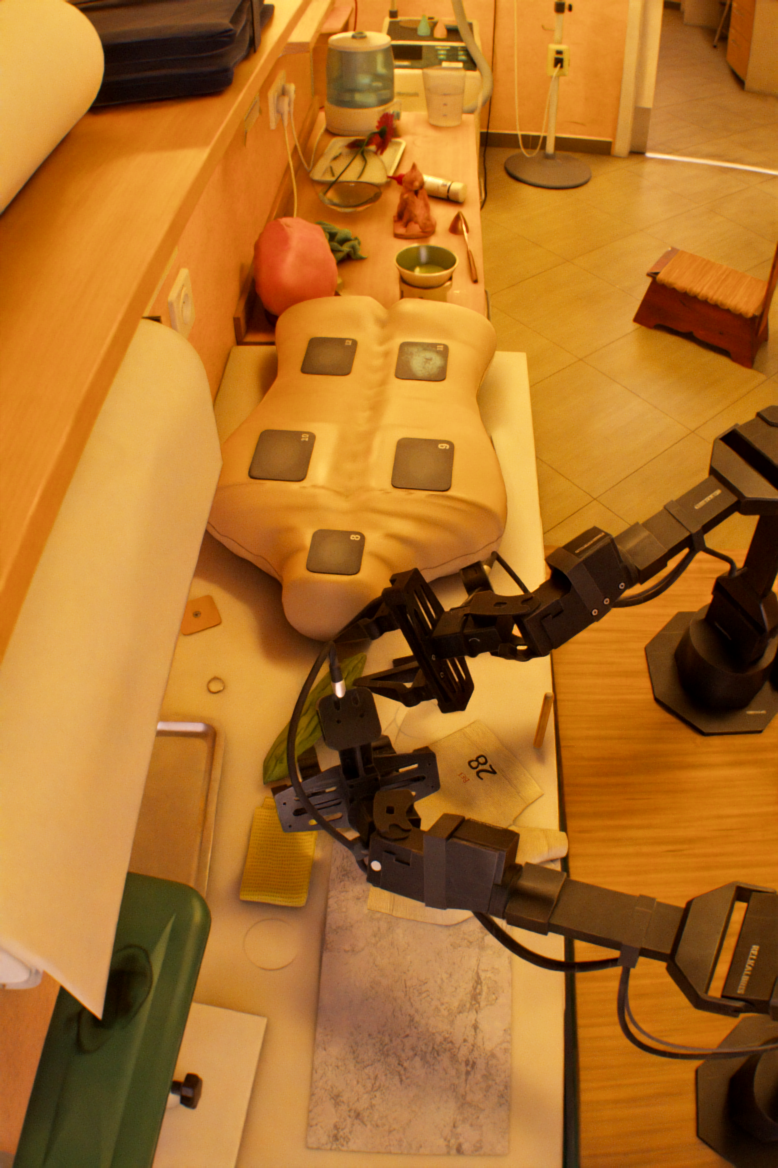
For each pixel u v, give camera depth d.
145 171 0.490
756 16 4.536
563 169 3.800
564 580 0.859
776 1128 0.758
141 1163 0.522
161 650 0.659
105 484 0.602
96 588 0.557
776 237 3.551
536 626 0.842
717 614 1.169
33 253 0.430
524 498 1.249
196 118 0.546
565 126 3.952
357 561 1.027
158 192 0.469
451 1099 0.739
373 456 1.127
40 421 0.338
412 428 1.161
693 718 1.182
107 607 0.560
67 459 0.335
